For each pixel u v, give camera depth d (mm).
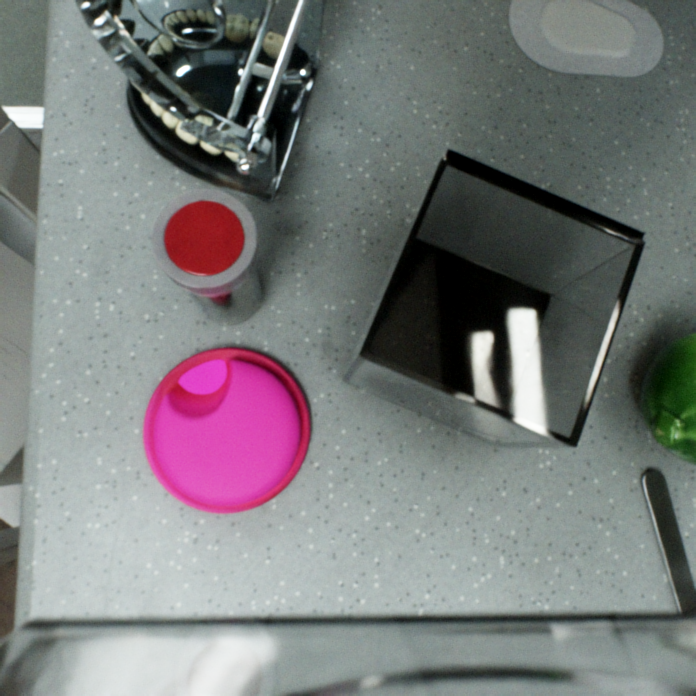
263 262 276
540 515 267
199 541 253
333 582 255
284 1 299
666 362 249
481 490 266
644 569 267
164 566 250
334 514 260
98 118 281
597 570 265
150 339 266
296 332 271
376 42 299
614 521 269
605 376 280
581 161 298
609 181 297
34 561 247
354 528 259
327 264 278
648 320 286
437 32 303
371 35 300
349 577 256
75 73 283
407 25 302
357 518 260
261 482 244
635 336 285
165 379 258
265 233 278
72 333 263
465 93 299
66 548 248
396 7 303
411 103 295
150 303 268
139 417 260
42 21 1248
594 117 302
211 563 252
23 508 253
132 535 251
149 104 266
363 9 302
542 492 269
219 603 250
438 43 302
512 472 269
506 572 261
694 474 276
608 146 300
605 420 276
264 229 278
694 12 318
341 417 267
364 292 277
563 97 303
